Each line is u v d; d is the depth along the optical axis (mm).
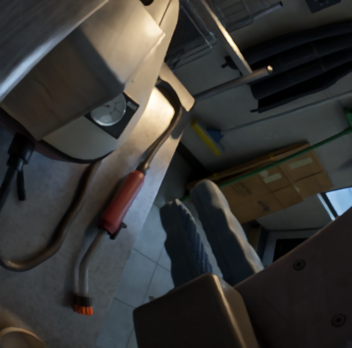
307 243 92
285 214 2340
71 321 383
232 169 1931
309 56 1303
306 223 2374
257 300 82
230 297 73
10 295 315
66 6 72
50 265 404
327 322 64
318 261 84
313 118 1625
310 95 1532
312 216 2281
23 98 147
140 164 630
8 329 254
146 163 635
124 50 132
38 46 62
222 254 118
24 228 392
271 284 85
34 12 62
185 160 2147
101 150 393
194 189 166
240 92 1632
